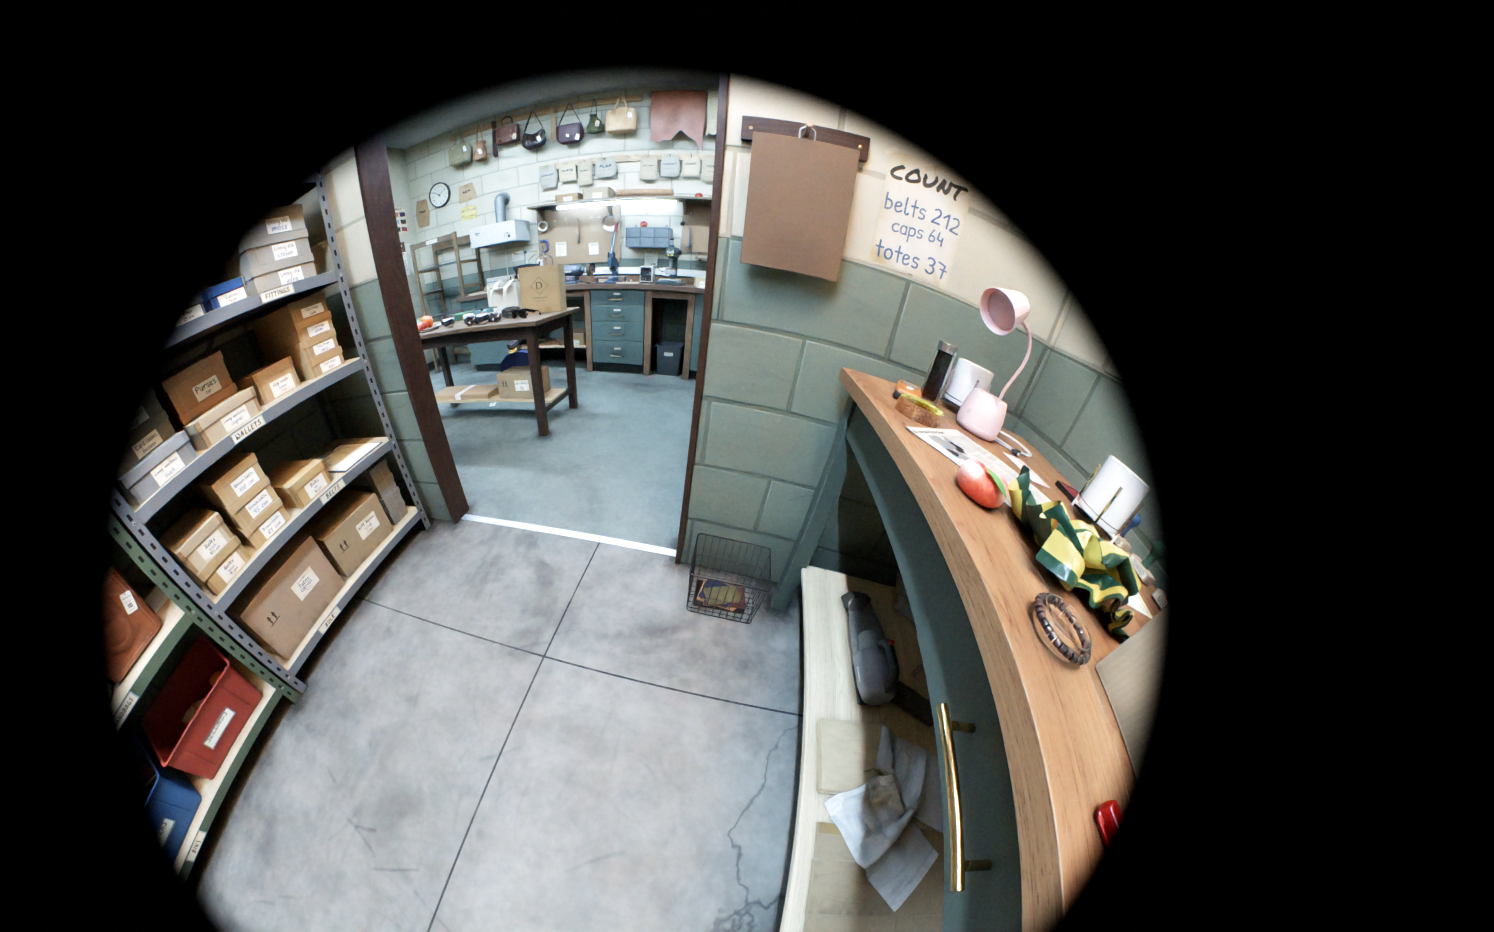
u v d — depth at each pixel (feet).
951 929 0.550
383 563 4.775
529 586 4.501
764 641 4.018
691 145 5.593
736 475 3.627
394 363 3.378
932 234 1.375
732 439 3.335
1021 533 0.979
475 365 11.588
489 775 3.006
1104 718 0.475
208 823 1.887
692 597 4.422
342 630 3.970
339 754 2.947
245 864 1.951
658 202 6.933
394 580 4.552
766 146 1.246
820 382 2.644
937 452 1.363
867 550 3.784
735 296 2.310
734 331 2.543
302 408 3.545
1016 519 1.044
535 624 4.129
